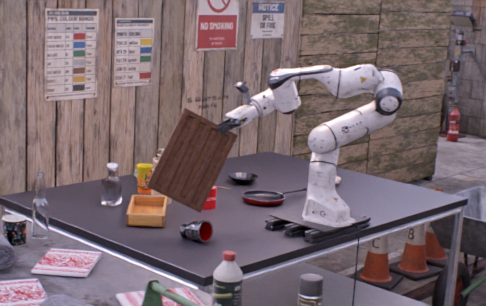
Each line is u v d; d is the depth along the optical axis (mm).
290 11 6035
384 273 5302
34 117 4604
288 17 6031
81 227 3374
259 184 4232
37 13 4500
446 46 7971
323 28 6519
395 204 3991
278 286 4547
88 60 4798
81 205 3686
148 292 2213
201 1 5365
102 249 3294
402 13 7302
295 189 4038
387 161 7557
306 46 6404
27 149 4611
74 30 4690
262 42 5873
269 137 6117
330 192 3471
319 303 2270
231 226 3498
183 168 3335
